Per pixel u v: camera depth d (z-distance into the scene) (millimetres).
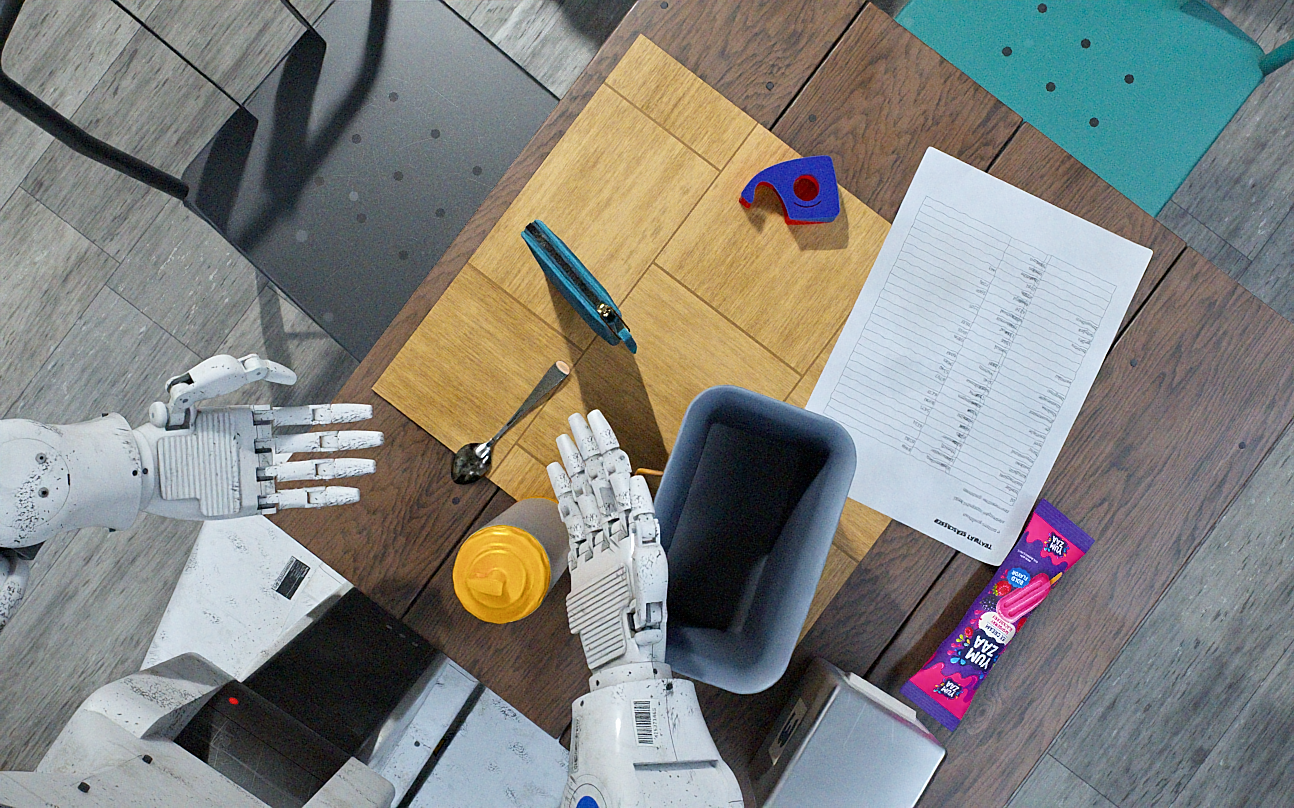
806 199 1121
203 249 1875
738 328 1119
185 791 804
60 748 825
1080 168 1125
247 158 1421
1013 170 1125
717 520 1112
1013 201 1124
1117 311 1121
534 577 896
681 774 818
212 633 1486
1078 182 1125
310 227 1419
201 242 1875
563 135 1126
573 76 1880
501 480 1117
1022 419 1120
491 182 1420
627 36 1127
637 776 798
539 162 1125
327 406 971
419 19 1424
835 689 984
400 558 1119
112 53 1880
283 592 1487
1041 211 1124
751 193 1093
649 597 814
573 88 1126
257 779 951
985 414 1119
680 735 828
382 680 1179
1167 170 1421
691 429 983
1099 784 1862
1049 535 1096
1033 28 1424
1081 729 1863
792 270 1120
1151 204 1420
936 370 1118
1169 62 1423
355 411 966
